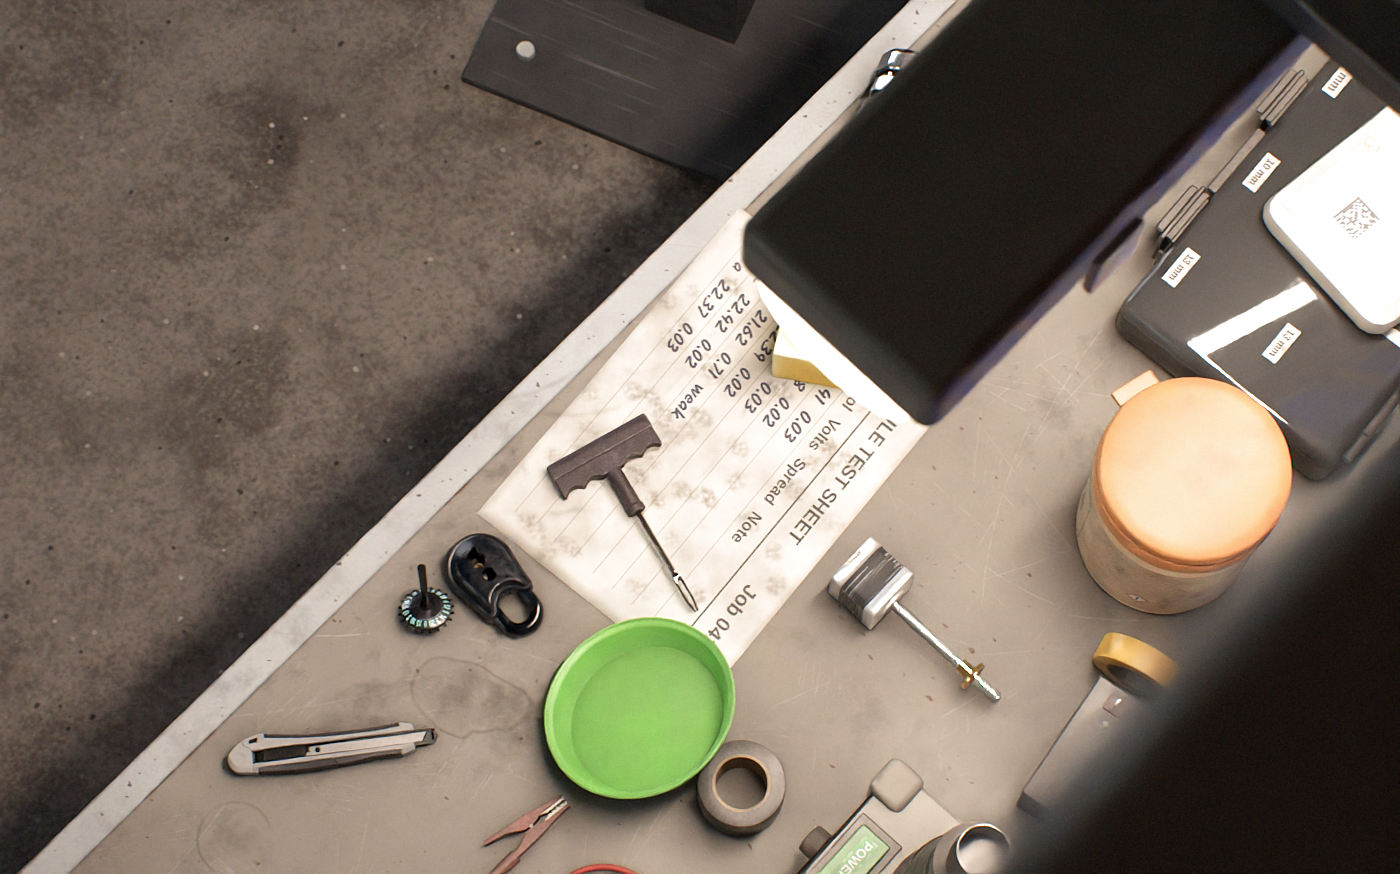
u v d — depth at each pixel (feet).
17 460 10.919
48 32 11.346
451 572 7.759
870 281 3.798
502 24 11.319
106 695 10.699
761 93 11.252
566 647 7.759
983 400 7.933
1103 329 7.984
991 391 7.939
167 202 11.175
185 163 11.215
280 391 10.990
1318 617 0.647
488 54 11.288
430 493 7.863
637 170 11.215
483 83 11.258
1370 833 0.636
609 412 7.920
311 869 7.610
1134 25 3.888
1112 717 0.649
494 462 7.885
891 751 7.692
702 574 7.809
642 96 11.247
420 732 7.674
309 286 11.094
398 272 11.109
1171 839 0.635
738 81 11.264
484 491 7.864
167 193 11.184
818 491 7.867
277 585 10.804
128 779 7.667
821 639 7.766
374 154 11.227
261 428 10.954
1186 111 3.858
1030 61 3.875
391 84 11.299
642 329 7.979
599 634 7.708
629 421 7.869
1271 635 0.646
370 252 11.129
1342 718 0.642
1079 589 7.803
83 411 10.968
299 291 11.089
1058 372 7.953
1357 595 0.649
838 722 7.711
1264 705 0.642
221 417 10.964
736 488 7.868
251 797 7.656
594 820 7.644
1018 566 7.818
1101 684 7.565
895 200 3.826
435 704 7.719
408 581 7.802
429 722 7.707
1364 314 7.728
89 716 10.680
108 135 11.242
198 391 10.989
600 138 11.247
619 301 8.000
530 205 11.178
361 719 7.709
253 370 11.010
